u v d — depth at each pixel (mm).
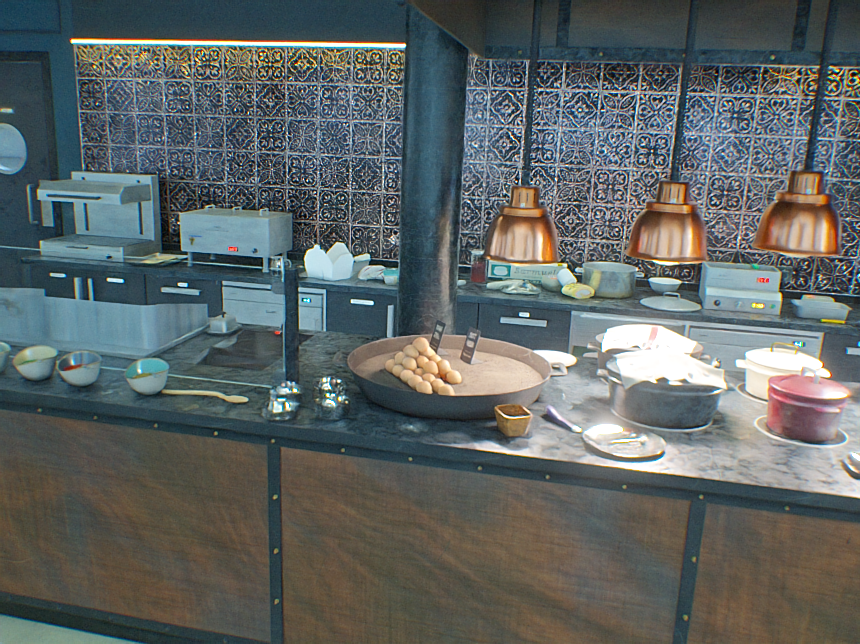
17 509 2567
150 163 5076
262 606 2435
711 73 4199
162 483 2408
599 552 2133
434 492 2203
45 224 5452
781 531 2004
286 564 2376
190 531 2428
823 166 4183
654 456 2113
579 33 2785
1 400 2453
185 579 2478
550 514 2139
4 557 2631
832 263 4289
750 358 2634
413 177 2781
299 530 2336
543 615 2218
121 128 5059
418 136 2737
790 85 4125
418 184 2777
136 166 5105
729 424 2372
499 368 2666
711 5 2668
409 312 2906
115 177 4959
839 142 4136
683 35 2711
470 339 2724
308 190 4876
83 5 4914
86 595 2588
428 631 2318
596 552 2135
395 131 4659
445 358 2757
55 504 2525
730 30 2674
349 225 4869
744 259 4388
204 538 2422
